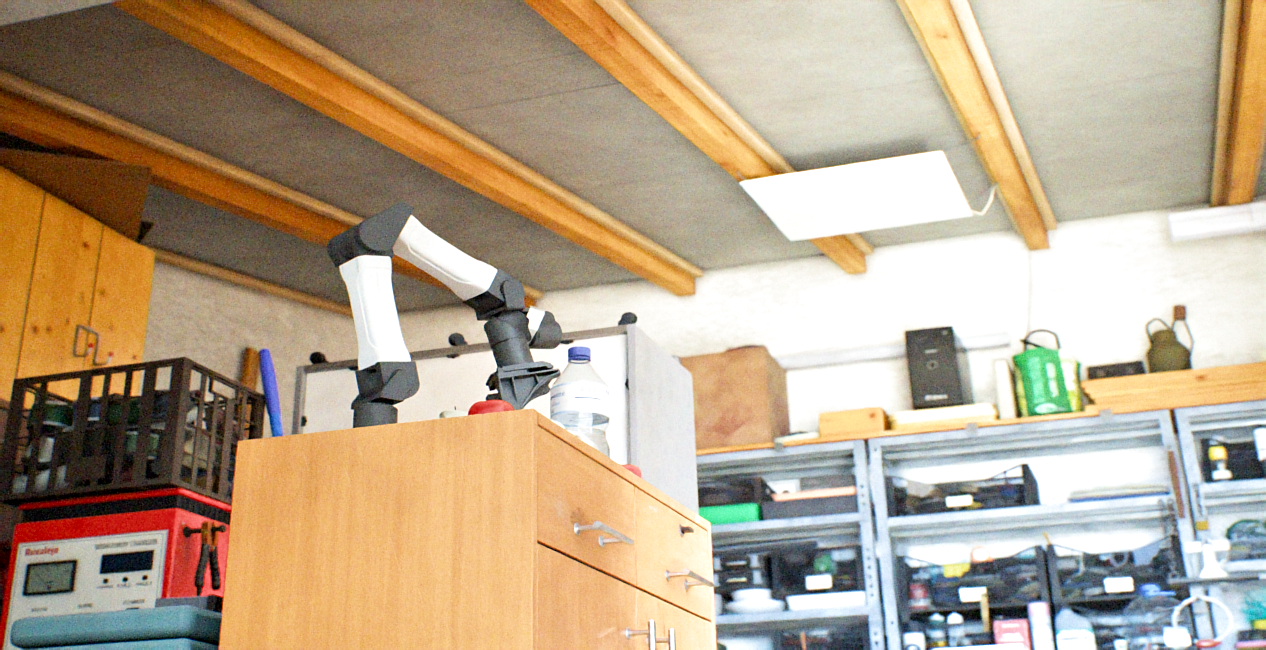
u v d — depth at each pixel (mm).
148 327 5558
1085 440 5670
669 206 5500
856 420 5726
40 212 4157
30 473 3152
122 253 4464
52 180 4136
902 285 6321
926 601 5455
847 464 6023
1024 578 5430
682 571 2598
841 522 5589
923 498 5546
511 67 3963
